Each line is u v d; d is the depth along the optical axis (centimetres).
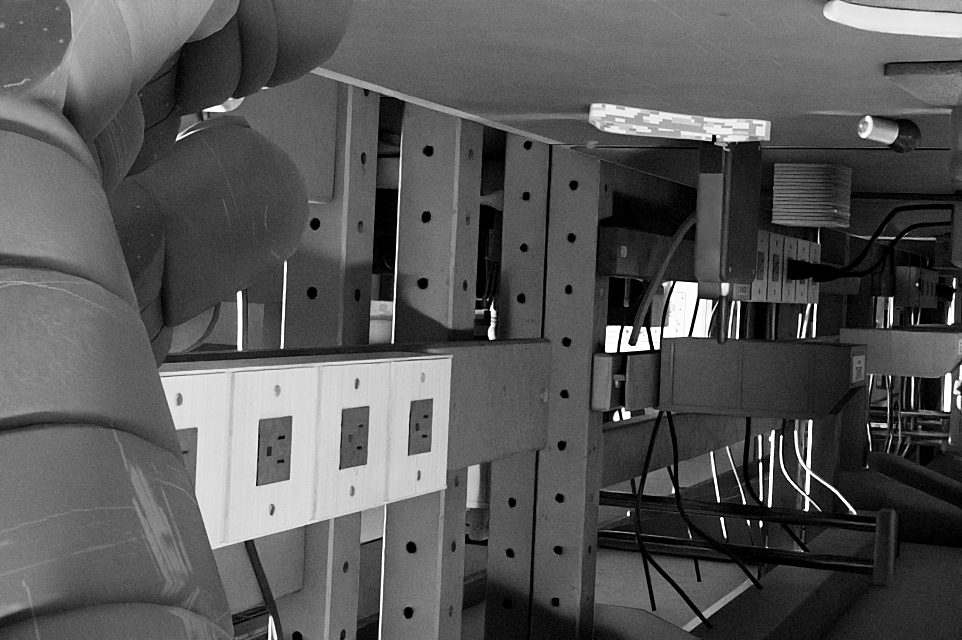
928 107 97.7
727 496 327.7
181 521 8.4
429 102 108.5
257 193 16.7
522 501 153.9
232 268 16.8
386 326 215.6
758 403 154.4
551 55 82.9
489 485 162.3
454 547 120.9
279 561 110.2
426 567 118.6
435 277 118.5
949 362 254.1
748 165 117.2
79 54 10.6
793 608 181.5
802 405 152.7
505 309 154.8
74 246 9.1
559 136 126.5
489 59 85.4
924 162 135.2
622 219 178.9
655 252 161.7
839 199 140.7
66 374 8.4
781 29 71.8
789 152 131.5
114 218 16.1
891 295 332.9
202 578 8.2
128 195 16.3
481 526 208.9
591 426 151.1
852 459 320.0
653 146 133.6
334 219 113.3
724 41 75.9
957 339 253.7
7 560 7.6
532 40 78.2
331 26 15.8
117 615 7.6
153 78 14.6
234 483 77.1
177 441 9.0
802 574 204.2
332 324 113.3
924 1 63.7
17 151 9.3
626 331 298.7
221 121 17.6
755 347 154.6
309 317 114.0
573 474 150.5
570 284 150.8
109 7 10.9
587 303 150.1
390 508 119.8
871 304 320.7
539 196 153.5
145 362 9.1
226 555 103.6
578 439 150.3
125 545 7.9
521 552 153.9
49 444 8.1
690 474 1502.0
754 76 87.4
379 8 71.0
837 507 291.8
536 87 96.4
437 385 99.7
